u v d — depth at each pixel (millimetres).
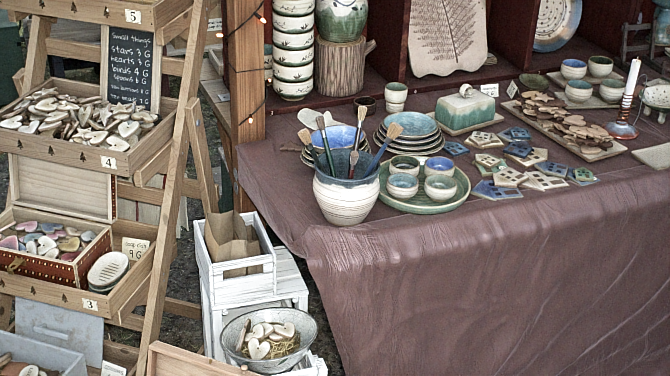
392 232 1608
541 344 1891
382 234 1600
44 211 1975
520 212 1705
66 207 1863
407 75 2233
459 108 1958
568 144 1938
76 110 1792
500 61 2340
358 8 1992
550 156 1905
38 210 1980
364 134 1809
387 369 1697
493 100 2011
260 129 1912
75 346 1933
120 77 1874
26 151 1725
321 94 2110
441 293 1696
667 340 2133
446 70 2226
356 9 1990
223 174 2796
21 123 1751
